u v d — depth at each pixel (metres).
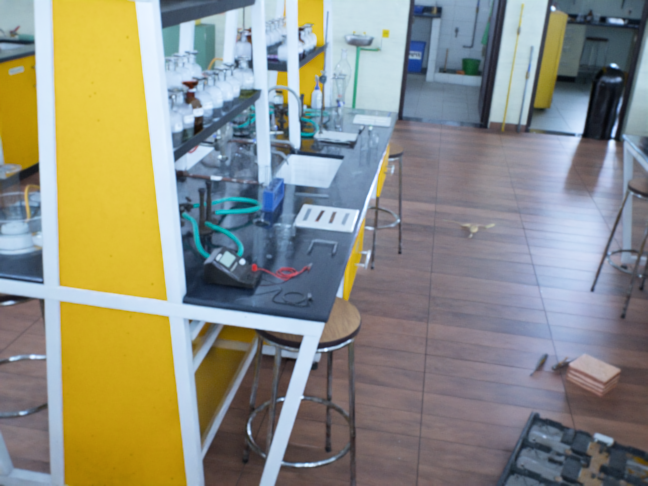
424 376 3.024
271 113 3.671
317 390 2.880
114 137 1.711
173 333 1.893
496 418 2.778
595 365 3.036
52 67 1.665
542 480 2.257
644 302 3.817
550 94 8.409
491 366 3.128
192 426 2.004
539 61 7.211
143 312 1.892
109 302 1.888
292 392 1.900
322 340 1.976
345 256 2.152
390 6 7.120
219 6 2.074
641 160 3.605
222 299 1.848
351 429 2.153
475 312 3.592
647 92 7.019
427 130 7.192
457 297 3.737
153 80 1.632
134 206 1.774
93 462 2.132
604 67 7.115
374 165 3.074
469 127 7.433
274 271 2.024
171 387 1.973
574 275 4.090
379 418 2.733
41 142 1.742
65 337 1.969
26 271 1.928
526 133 7.337
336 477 2.415
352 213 2.483
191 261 2.052
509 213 5.013
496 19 7.218
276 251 2.155
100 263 1.856
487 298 3.747
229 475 2.392
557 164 6.294
